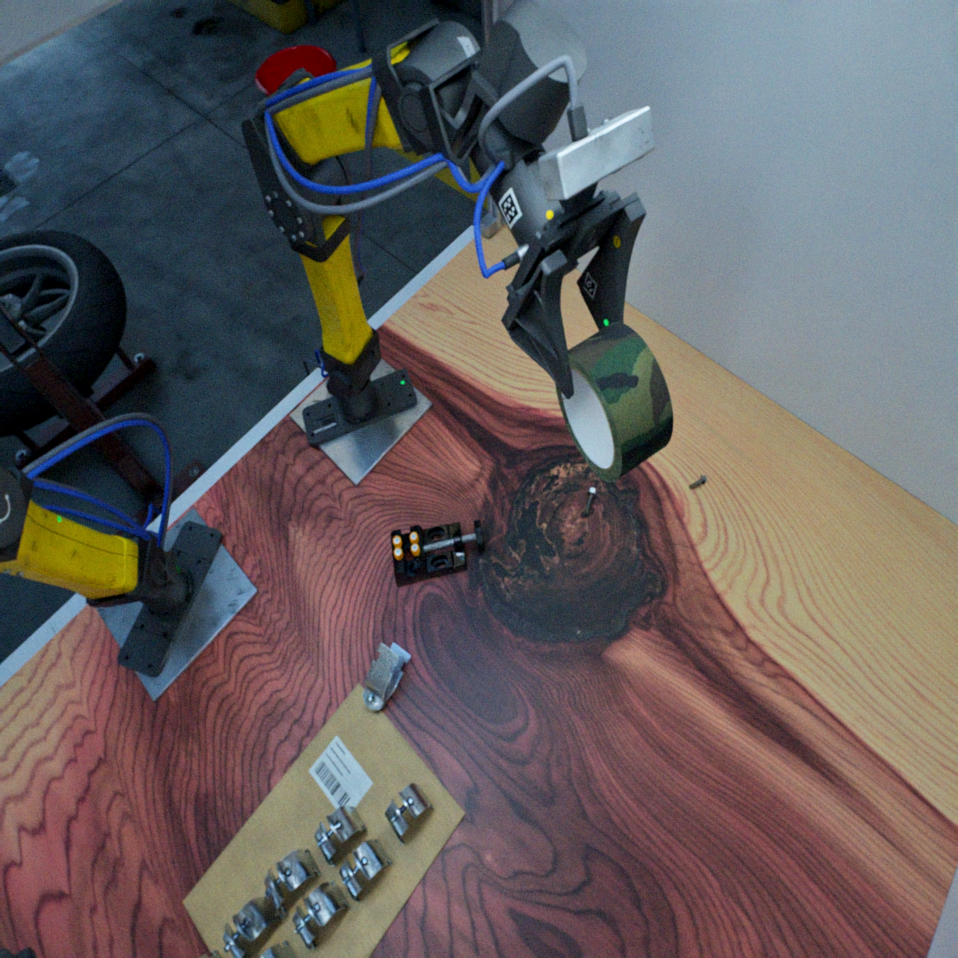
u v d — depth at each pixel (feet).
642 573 2.783
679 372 3.326
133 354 6.902
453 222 7.755
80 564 2.027
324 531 2.948
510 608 2.729
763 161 2.498
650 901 2.186
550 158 1.235
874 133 2.148
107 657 2.692
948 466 2.691
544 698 2.538
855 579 2.728
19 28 0.385
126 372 6.557
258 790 2.411
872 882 2.186
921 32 1.892
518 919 2.176
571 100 1.236
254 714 2.551
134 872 2.291
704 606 2.698
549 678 2.576
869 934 2.114
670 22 2.440
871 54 2.019
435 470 3.088
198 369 6.752
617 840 2.281
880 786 2.331
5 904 2.255
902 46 1.947
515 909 2.191
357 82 1.611
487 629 2.688
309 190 2.063
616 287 1.618
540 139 1.462
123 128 9.115
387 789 2.383
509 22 1.297
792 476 2.992
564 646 2.639
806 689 2.512
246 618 2.754
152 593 2.412
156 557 2.434
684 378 3.305
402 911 2.201
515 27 1.299
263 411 6.434
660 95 2.658
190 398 6.560
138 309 7.246
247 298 7.254
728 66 2.377
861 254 2.429
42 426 6.462
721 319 3.144
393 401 3.230
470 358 3.430
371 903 2.204
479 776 2.406
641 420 1.517
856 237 2.404
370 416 3.173
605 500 2.969
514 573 2.808
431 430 3.206
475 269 3.771
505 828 2.315
